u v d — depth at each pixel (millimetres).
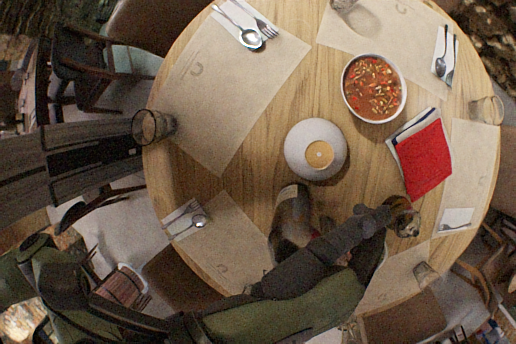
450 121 365
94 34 534
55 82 653
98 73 616
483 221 1204
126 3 258
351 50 350
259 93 386
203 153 424
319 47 354
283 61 366
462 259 1321
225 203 451
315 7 329
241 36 348
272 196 439
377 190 421
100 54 637
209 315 80
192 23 348
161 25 403
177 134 417
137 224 1412
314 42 352
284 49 359
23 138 154
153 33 399
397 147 370
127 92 1124
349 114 385
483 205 410
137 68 1075
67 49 361
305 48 356
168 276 511
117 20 271
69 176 347
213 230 473
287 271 98
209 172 435
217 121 405
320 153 346
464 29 665
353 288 93
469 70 321
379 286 496
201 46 363
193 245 493
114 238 1515
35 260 63
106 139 525
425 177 389
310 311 83
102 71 632
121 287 1113
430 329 514
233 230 468
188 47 364
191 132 414
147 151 433
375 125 386
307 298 87
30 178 186
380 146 396
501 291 775
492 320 1764
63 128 316
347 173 416
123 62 1061
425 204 422
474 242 1266
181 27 467
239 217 458
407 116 375
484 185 395
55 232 507
